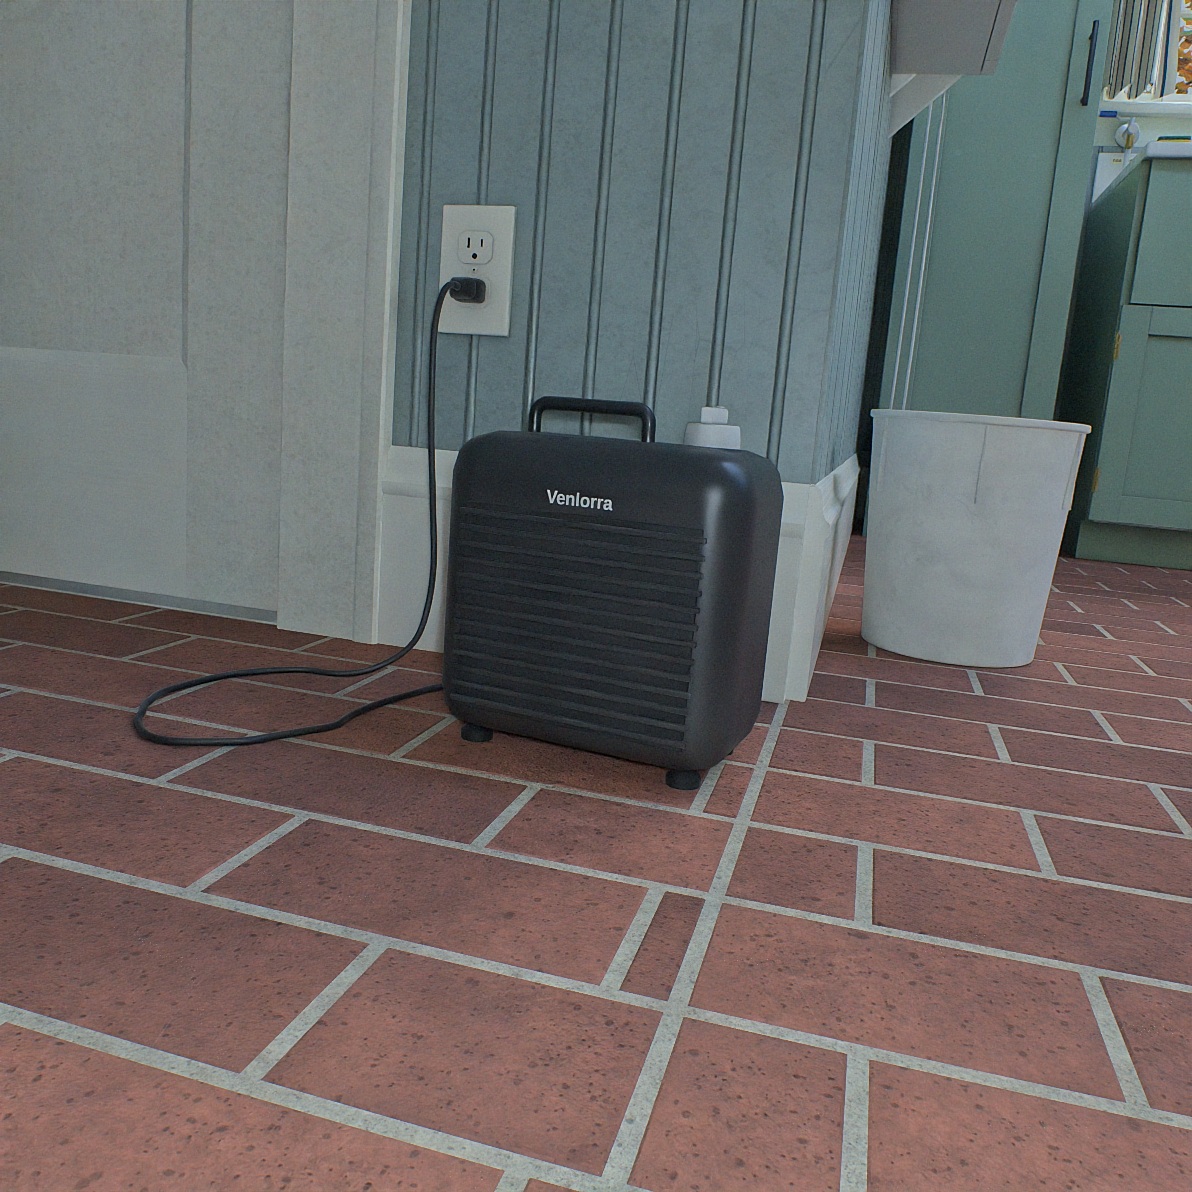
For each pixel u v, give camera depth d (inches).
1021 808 26.34
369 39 34.66
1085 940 19.35
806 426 33.24
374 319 36.02
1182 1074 15.25
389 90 34.54
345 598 38.33
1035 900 20.93
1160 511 84.87
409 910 18.52
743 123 32.34
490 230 34.87
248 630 38.80
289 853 20.40
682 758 25.15
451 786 24.69
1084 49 81.42
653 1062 14.74
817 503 33.71
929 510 41.73
